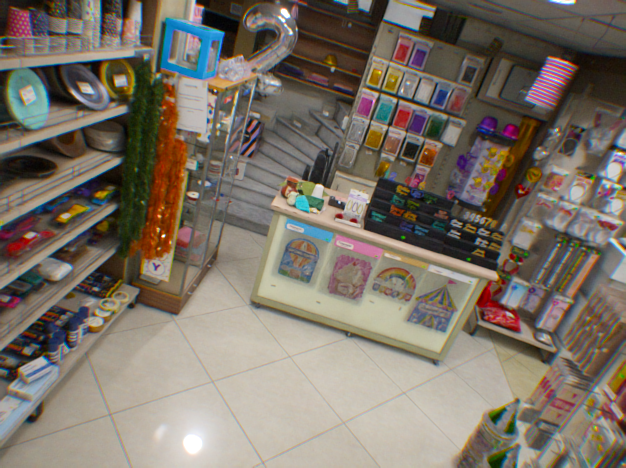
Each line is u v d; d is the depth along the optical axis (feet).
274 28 10.422
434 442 9.219
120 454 7.102
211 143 8.565
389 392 10.145
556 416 6.924
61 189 6.363
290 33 10.301
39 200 5.937
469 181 12.770
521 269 13.413
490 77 12.576
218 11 19.174
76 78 6.804
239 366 9.521
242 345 10.111
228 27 20.722
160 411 8.003
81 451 6.961
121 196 8.607
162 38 8.042
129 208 8.422
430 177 14.140
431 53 12.685
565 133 11.774
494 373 11.948
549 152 12.198
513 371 12.284
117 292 9.504
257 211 15.471
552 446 6.165
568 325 12.911
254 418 8.460
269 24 10.314
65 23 5.495
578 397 6.730
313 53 16.547
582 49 11.490
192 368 9.097
